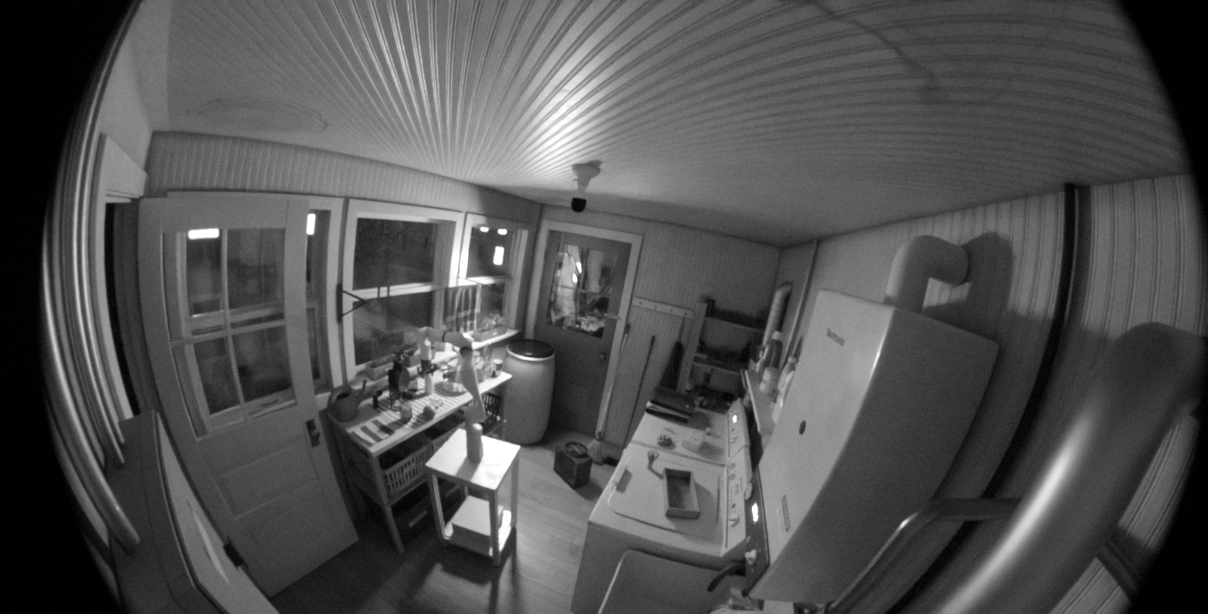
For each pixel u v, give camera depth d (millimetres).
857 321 492
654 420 2130
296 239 901
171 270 391
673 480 1508
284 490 879
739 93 409
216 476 521
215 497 482
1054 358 189
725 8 230
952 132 255
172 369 381
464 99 570
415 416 1574
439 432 1999
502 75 457
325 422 1277
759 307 2702
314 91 409
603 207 2571
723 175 910
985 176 293
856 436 409
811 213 1062
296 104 448
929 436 371
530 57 393
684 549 1086
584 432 3349
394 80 442
